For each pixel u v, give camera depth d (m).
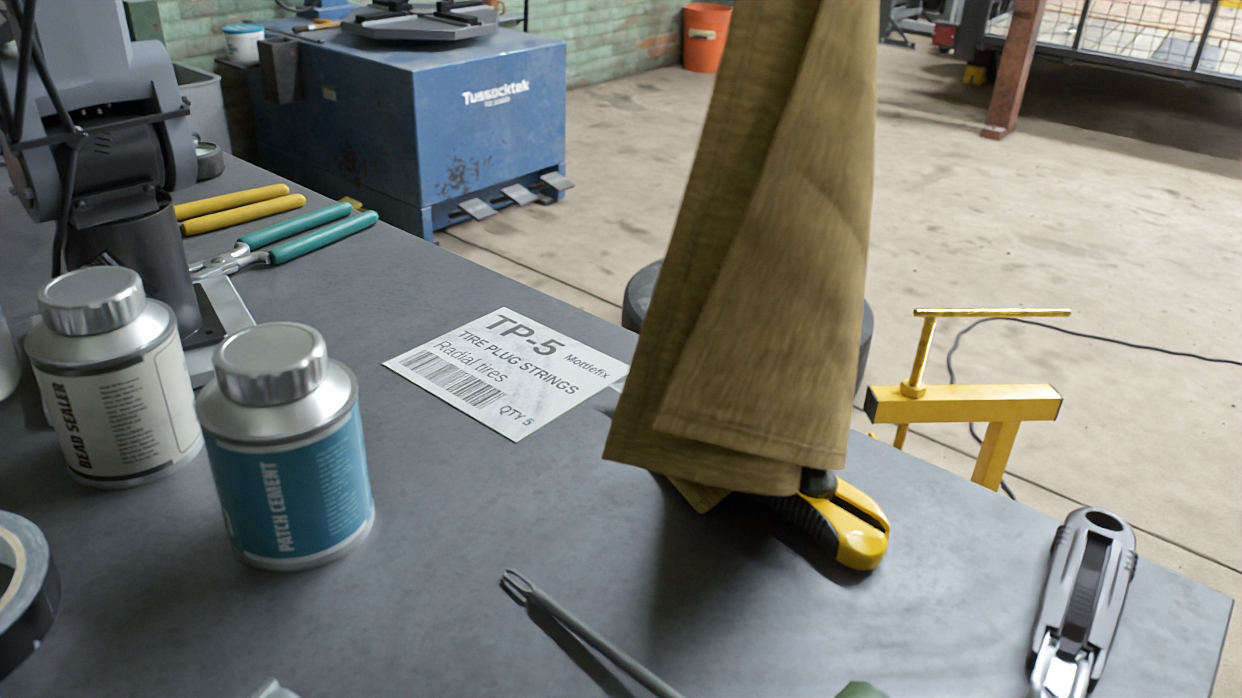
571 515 0.446
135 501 0.439
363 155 2.839
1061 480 1.934
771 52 0.288
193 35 3.088
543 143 3.071
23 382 0.527
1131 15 5.245
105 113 0.480
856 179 0.329
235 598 0.387
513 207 3.218
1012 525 0.453
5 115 0.425
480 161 2.865
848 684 0.335
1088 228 3.308
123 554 0.406
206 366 0.529
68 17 0.441
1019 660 0.375
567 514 0.447
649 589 0.404
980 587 0.413
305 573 0.402
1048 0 5.696
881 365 2.341
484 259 2.815
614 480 0.472
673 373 0.323
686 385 0.327
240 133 3.366
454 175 2.797
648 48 5.175
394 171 2.760
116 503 0.437
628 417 0.343
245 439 0.363
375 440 0.493
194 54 3.115
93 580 0.391
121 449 0.436
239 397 0.367
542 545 0.426
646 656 0.370
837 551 0.419
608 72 4.964
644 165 3.700
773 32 0.286
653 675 0.348
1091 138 4.440
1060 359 2.412
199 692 0.343
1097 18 5.092
